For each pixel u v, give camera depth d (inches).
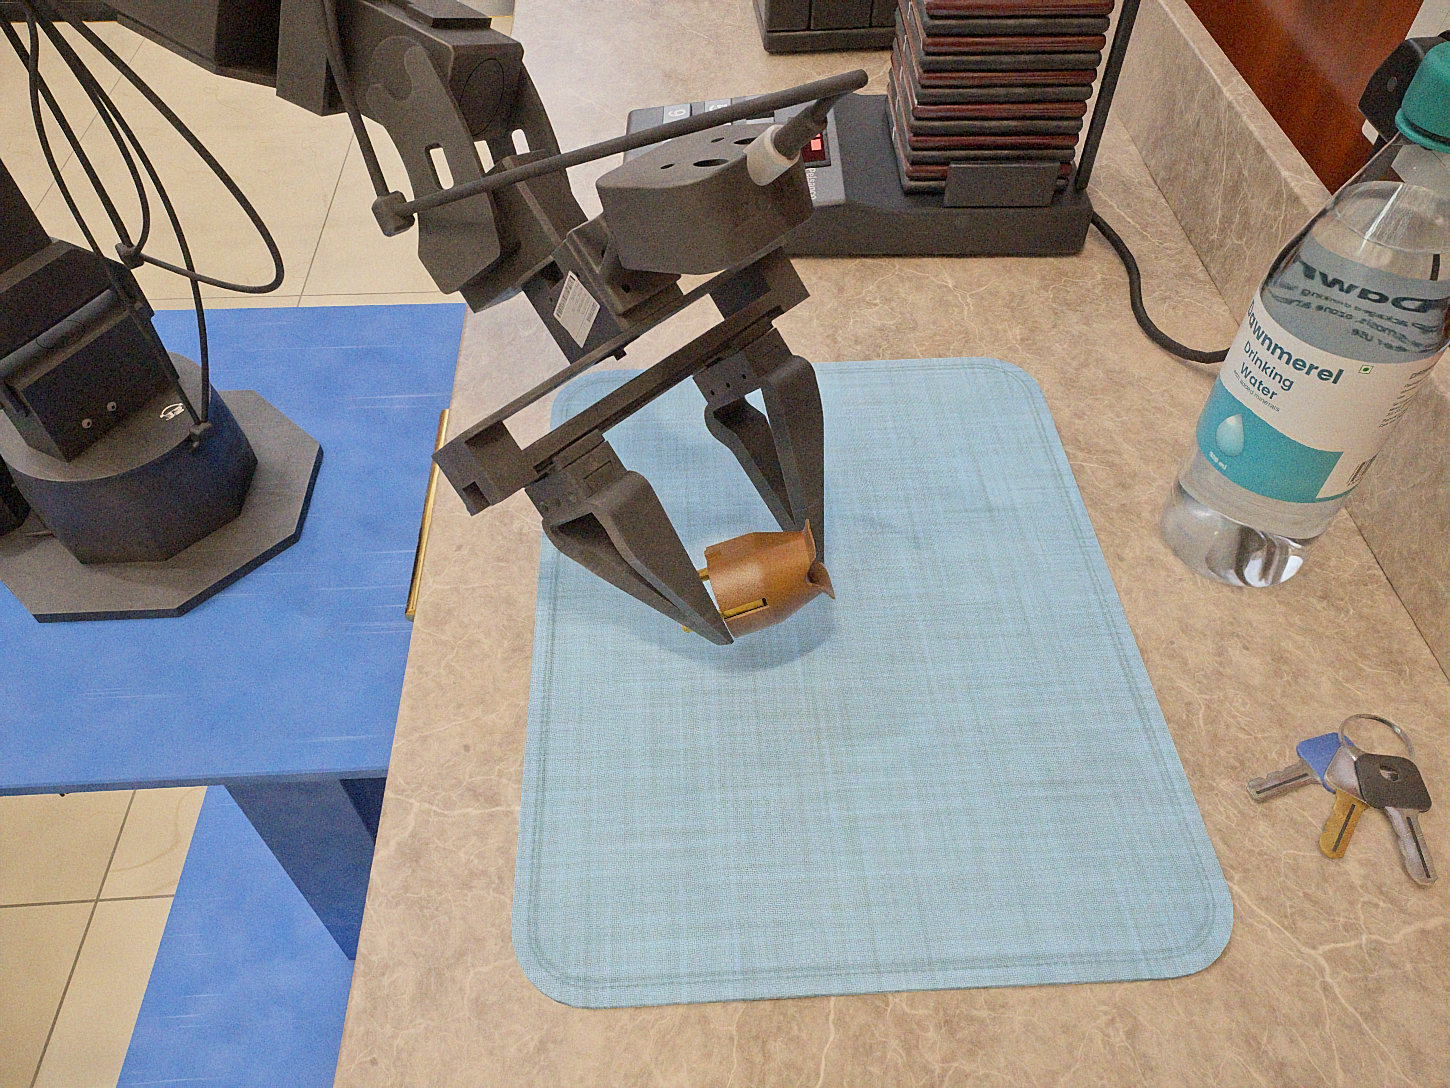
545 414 21.55
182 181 92.90
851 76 9.88
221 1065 46.48
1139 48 27.65
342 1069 13.65
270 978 48.81
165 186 92.37
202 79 104.62
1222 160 23.70
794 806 15.85
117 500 25.85
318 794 37.78
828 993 14.12
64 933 50.73
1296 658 17.68
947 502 19.81
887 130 26.11
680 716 16.85
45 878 52.47
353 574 27.59
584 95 30.01
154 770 23.98
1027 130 23.11
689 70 30.95
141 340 26.25
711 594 18.42
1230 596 18.51
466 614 18.29
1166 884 15.08
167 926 50.38
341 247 86.67
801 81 30.52
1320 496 16.69
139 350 26.30
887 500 19.85
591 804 15.87
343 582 27.42
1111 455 20.75
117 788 24.06
